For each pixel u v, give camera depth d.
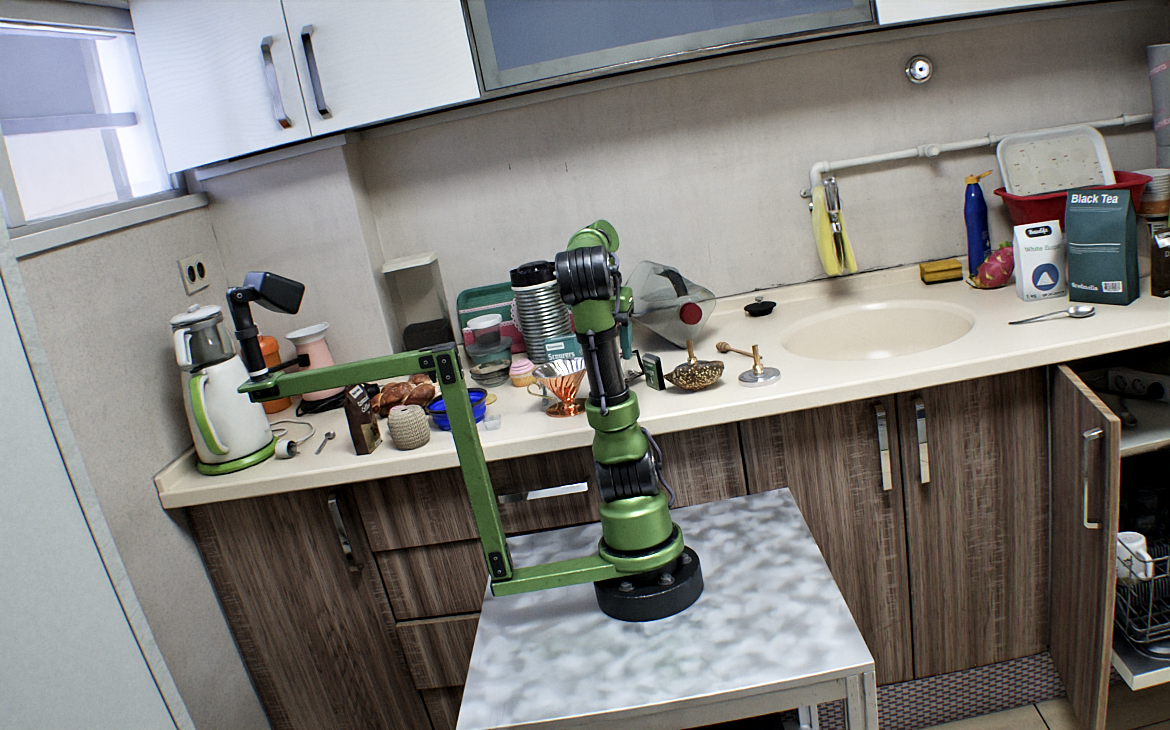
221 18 1.814
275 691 1.880
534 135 2.124
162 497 1.679
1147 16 1.954
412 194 2.178
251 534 1.765
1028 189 2.012
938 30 1.984
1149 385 1.864
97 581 0.839
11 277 0.787
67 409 1.448
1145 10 1.951
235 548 1.777
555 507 1.699
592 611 1.339
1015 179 2.019
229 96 1.862
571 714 1.102
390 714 1.878
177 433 1.800
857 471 1.661
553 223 2.183
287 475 1.651
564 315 2.063
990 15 1.967
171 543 1.697
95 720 0.782
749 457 1.663
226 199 2.080
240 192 2.073
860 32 1.999
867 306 2.034
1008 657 1.769
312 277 2.125
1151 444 1.687
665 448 1.654
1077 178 2.000
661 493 1.311
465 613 1.946
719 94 2.076
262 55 1.804
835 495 1.677
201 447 1.732
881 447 1.610
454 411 1.231
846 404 1.625
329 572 1.780
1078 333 1.544
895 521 1.687
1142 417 1.796
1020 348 1.536
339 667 1.848
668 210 2.160
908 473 1.658
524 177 2.154
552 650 1.254
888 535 1.697
